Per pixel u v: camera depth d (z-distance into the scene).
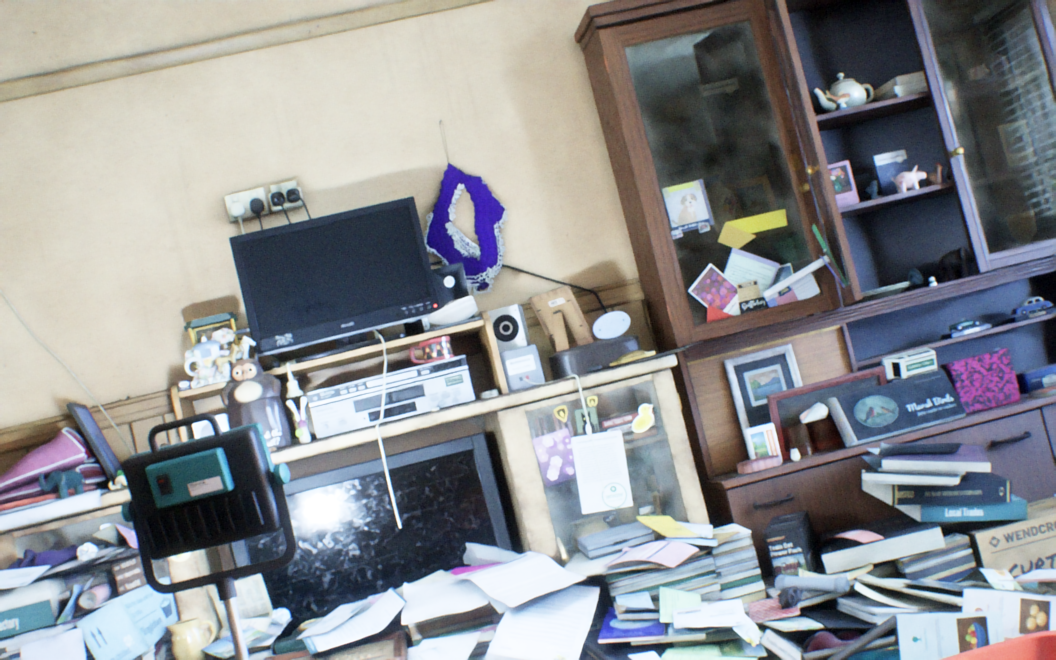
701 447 4.000
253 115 4.216
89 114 4.162
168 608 3.505
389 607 3.479
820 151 3.669
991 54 4.468
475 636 3.360
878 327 4.339
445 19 4.311
